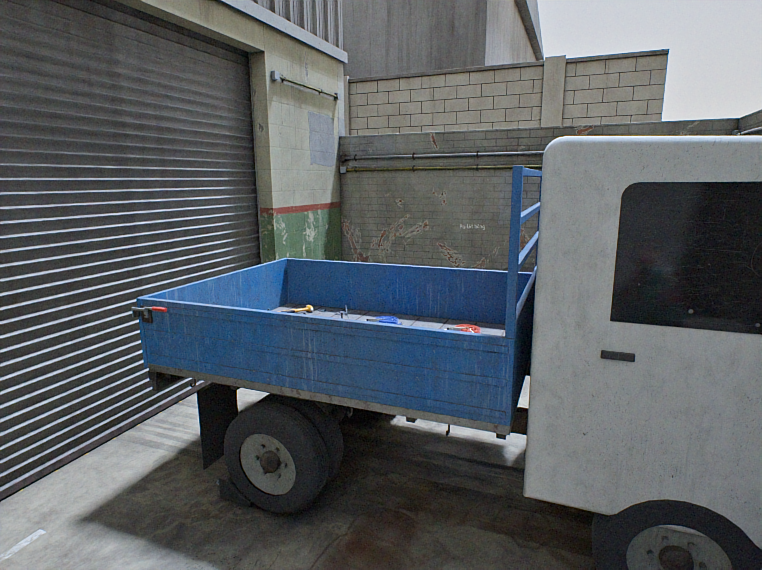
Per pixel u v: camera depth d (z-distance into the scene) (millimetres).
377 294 3555
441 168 5191
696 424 1672
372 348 2069
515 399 2038
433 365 1978
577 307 1744
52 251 2815
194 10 3423
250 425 2432
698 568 1799
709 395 1639
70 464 2974
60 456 2938
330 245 5581
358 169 5547
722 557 1739
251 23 4009
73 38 2835
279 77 4377
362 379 2118
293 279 3804
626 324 1694
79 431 3051
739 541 1685
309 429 2399
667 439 1716
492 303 3247
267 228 4539
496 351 1861
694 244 1568
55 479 2825
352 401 2159
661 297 1633
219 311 2347
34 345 2756
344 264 3609
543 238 1746
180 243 3726
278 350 2251
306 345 2194
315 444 2375
